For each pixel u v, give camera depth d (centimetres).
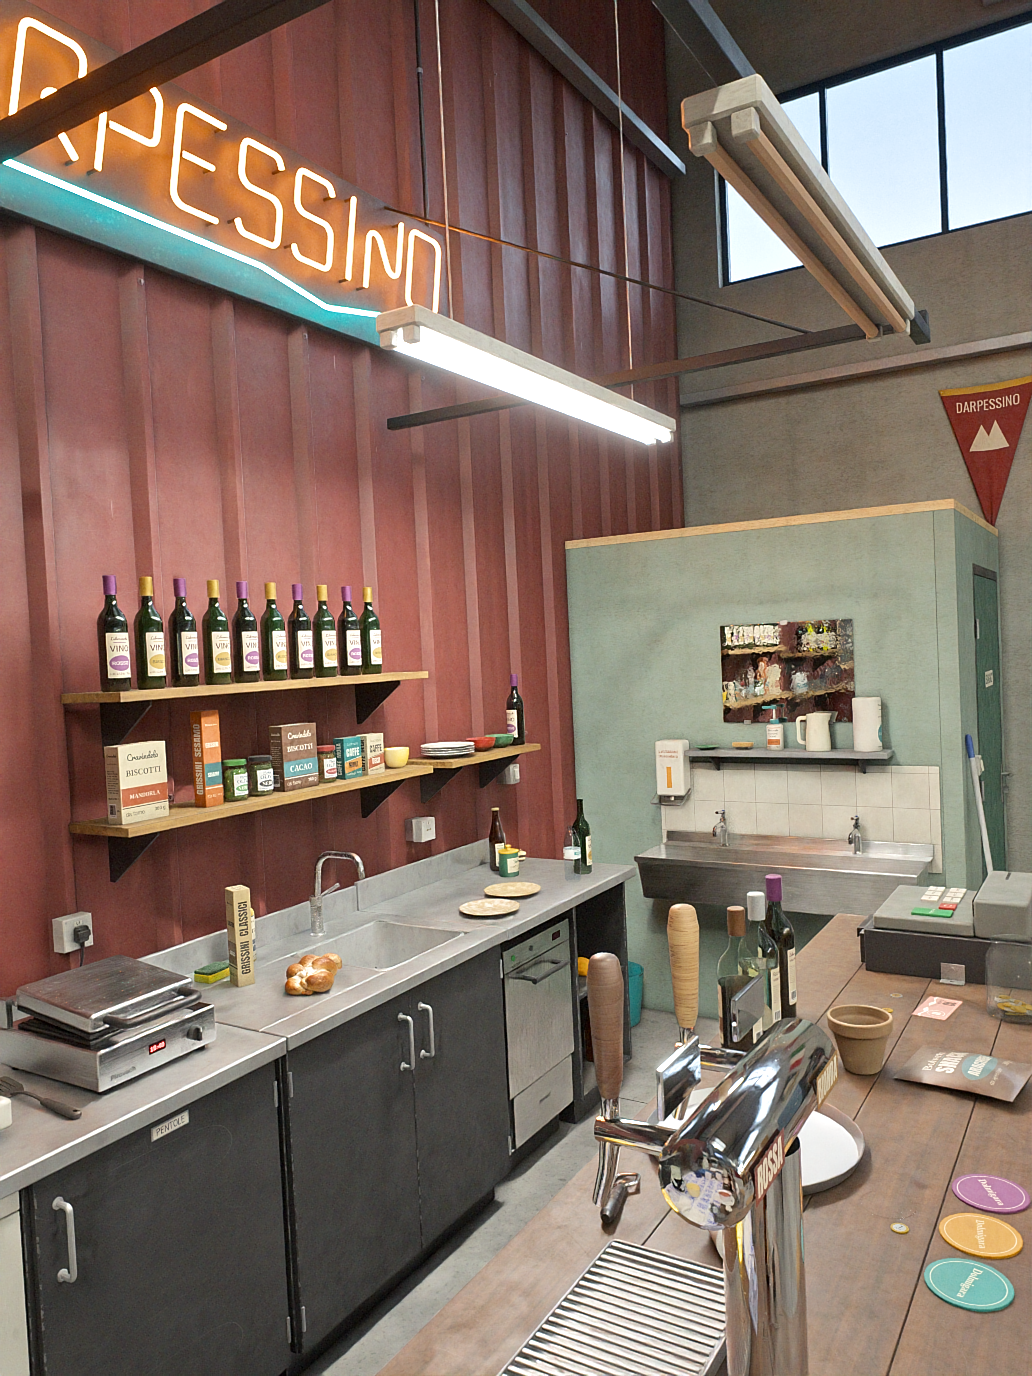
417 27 403.6
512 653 464.6
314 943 321.6
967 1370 109.0
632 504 577.4
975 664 463.7
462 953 305.9
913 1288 123.1
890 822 435.7
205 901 309.3
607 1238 136.5
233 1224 229.9
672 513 634.6
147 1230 210.1
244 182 314.8
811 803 452.9
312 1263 250.7
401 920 344.7
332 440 363.8
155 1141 212.3
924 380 573.1
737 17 617.3
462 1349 116.0
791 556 452.8
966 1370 109.0
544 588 492.4
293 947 318.2
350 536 371.0
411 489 403.3
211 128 309.3
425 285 402.7
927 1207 140.2
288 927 330.9
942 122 568.7
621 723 500.7
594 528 541.0
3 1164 185.8
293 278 338.5
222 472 318.3
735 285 626.6
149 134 289.4
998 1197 141.3
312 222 347.1
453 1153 303.0
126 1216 205.8
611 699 502.8
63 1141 193.8
